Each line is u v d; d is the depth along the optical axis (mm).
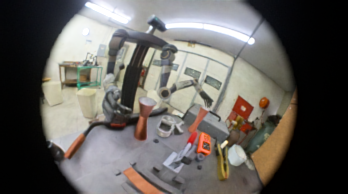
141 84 3516
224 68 1592
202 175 115
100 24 735
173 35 1986
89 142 86
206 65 1889
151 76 3048
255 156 136
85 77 1299
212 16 505
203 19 694
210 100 608
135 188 55
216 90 1871
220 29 694
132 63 536
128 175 71
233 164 137
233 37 712
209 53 1768
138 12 728
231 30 555
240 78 1370
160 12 768
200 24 877
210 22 691
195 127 308
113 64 373
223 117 1866
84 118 669
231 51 1260
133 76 602
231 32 582
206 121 496
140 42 404
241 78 1348
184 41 1999
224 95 1788
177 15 811
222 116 1884
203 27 911
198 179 99
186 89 2373
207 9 396
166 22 1193
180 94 2506
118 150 126
